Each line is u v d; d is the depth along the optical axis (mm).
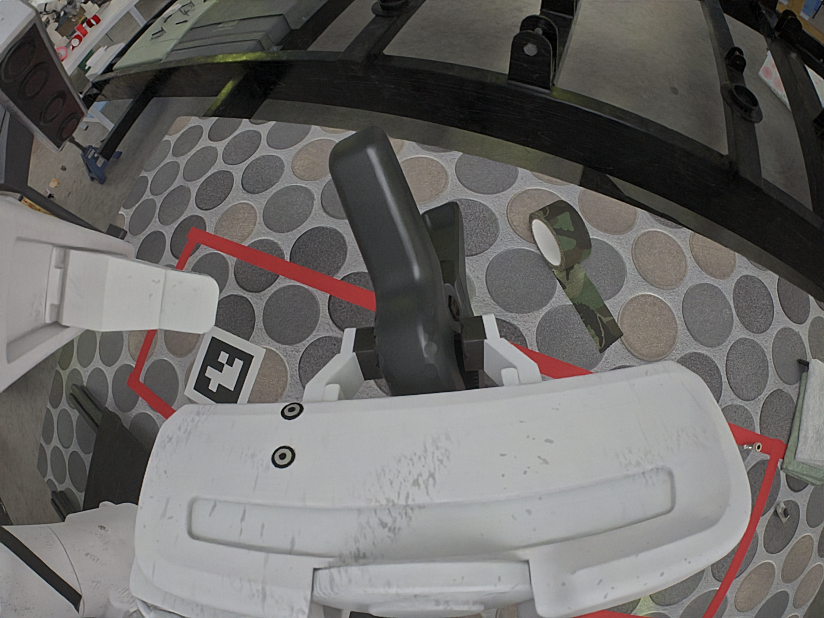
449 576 65
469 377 188
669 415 95
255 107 1120
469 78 757
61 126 96
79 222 439
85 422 441
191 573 76
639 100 1313
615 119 665
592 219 380
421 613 76
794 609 169
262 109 1690
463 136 1401
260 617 71
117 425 384
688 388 99
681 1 1489
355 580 67
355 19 1805
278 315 418
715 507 65
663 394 101
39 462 447
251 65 968
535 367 130
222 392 406
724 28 642
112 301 84
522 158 1326
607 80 1370
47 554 178
